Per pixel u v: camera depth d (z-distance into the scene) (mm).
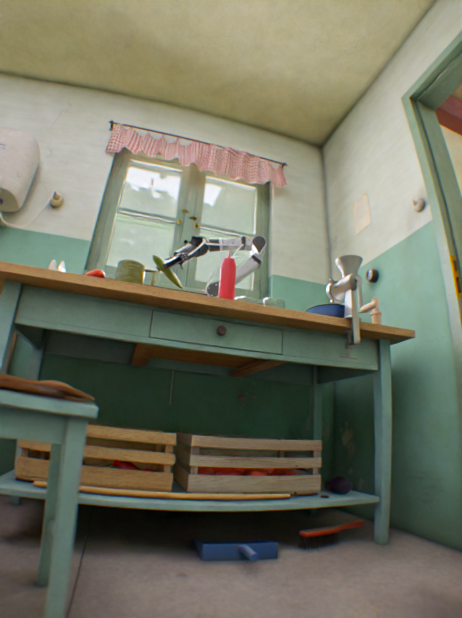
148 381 1634
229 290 1163
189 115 2223
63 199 1788
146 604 628
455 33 1286
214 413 1675
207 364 1503
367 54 1727
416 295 1408
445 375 1187
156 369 1663
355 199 1971
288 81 1974
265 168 2177
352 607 649
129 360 1505
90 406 585
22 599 588
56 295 1023
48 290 1020
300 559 937
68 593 631
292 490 1136
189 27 1677
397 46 1651
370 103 1903
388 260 1622
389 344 1302
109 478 991
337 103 2087
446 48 1315
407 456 1279
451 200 1364
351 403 1717
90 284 978
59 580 486
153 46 1793
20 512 1102
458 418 1090
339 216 2125
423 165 1427
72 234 1745
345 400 1771
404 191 1558
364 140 1937
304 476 1163
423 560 894
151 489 1016
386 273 1624
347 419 1721
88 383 1551
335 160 2258
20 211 1698
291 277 2042
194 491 1049
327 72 1878
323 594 709
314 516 1474
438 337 1254
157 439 1071
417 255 1432
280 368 1696
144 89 2091
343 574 820
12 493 813
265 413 1746
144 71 1958
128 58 1869
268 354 1162
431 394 1234
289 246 2108
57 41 1745
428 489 1137
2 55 1813
